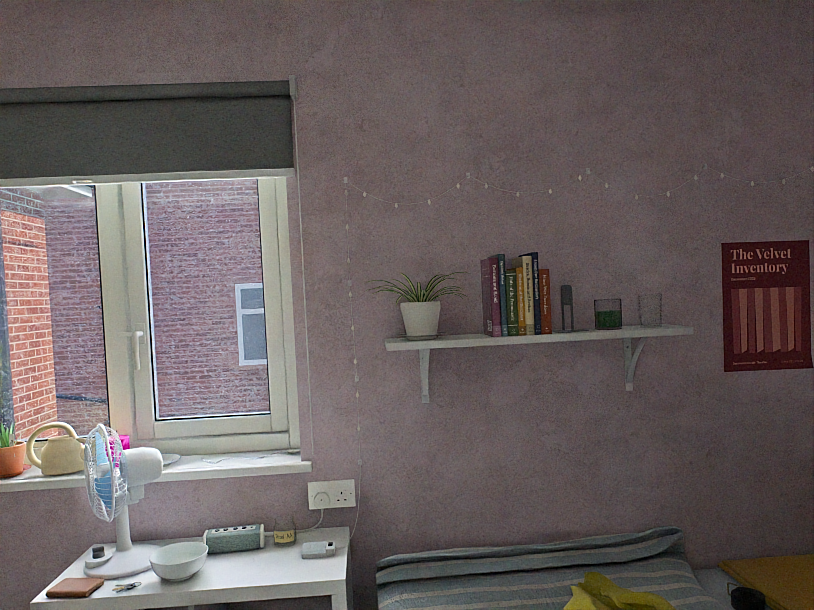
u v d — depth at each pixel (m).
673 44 2.085
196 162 1.983
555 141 2.069
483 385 2.074
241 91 1.952
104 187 2.150
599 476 2.105
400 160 2.040
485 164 2.057
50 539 2.002
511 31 2.051
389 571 1.924
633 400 2.106
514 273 1.888
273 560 1.801
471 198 2.057
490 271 1.886
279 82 1.957
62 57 1.968
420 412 2.064
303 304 2.032
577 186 2.077
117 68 1.979
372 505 2.061
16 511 1.993
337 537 1.949
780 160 2.116
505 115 2.057
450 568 1.916
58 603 1.618
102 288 2.170
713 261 2.111
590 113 2.073
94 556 1.780
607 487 2.108
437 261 2.055
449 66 2.042
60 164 1.959
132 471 1.796
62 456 2.017
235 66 2.001
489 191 2.060
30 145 1.952
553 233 2.076
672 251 2.102
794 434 2.143
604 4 2.067
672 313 2.107
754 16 2.099
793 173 2.120
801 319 2.133
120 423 2.173
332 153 2.026
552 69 2.062
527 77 2.058
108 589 1.668
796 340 2.134
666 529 2.040
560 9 2.059
